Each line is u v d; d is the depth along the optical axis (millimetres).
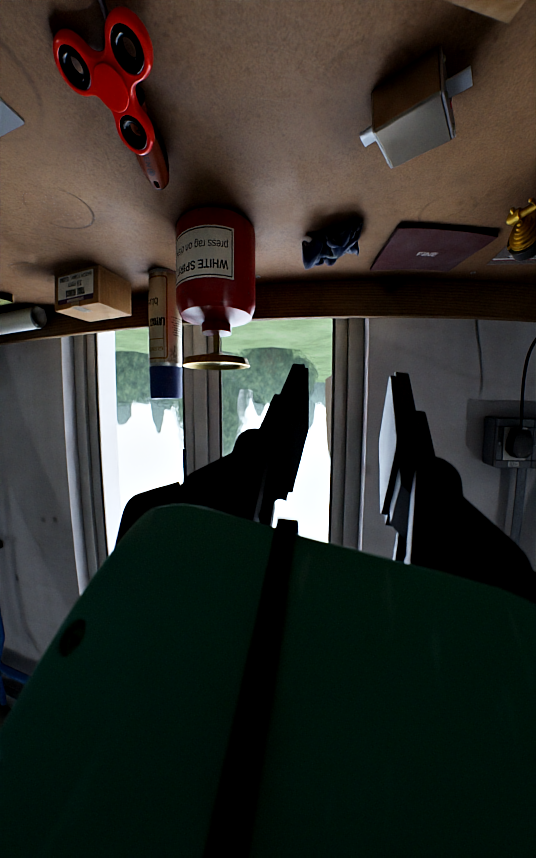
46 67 139
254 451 83
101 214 295
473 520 62
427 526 57
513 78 143
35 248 346
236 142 214
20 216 275
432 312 475
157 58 145
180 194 274
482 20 119
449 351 563
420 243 345
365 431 616
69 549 777
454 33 126
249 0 120
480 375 556
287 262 435
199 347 701
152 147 177
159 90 166
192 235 297
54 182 236
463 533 54
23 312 557
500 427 514
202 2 120
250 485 72
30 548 808
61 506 768
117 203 279
